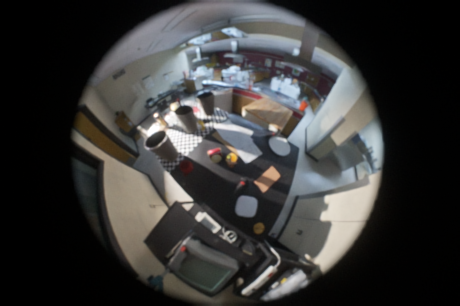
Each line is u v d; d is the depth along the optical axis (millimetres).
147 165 1702
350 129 528
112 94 968
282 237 800
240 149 819
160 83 2532
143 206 692
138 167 1664
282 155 756
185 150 835
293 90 2446
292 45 1052
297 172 1525
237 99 2072
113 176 502
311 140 1621
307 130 2039
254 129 963
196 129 957
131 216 403
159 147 533
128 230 249
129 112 2027
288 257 283
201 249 303
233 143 854
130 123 1988
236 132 927
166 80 2669
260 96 1637
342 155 1130
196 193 621
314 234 386
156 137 643
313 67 555
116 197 379
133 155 1665
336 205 357
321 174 1411
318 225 427
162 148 561
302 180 1418
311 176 1432
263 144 849
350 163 938
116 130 1140
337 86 593
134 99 1945
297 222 786
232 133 921
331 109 917
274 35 576
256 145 844
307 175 1459
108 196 281
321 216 473
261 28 536
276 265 188
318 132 1371
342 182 1125
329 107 994
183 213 456
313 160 1639
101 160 381
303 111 1248
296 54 1261
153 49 956
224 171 715
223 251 318
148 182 1305
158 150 550
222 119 1067
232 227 482
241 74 3257
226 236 670
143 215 569
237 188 612
